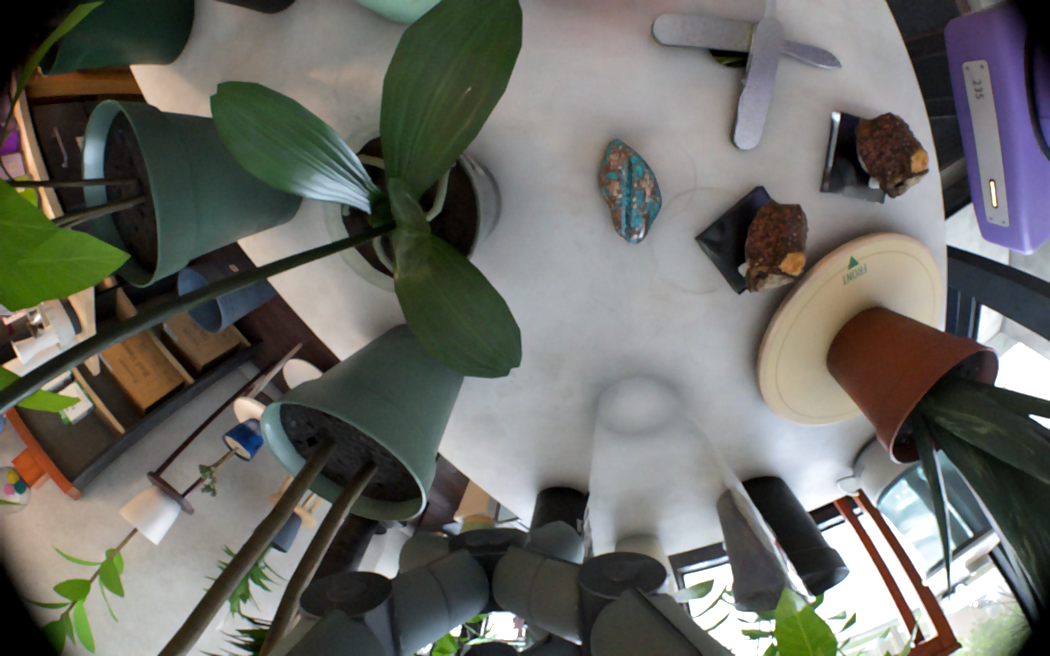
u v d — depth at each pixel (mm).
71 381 576
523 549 62
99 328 800
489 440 420
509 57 108
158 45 159
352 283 322
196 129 150
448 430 420
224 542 946
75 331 468
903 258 209
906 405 159
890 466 302
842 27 148
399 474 237
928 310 226
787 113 197
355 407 192
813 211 231
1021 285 291
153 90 214
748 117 196
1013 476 78
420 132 134
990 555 385
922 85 286
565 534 74
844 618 332
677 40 173
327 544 167
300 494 178
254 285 869
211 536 913
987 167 148
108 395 764
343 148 120
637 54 195
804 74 178
